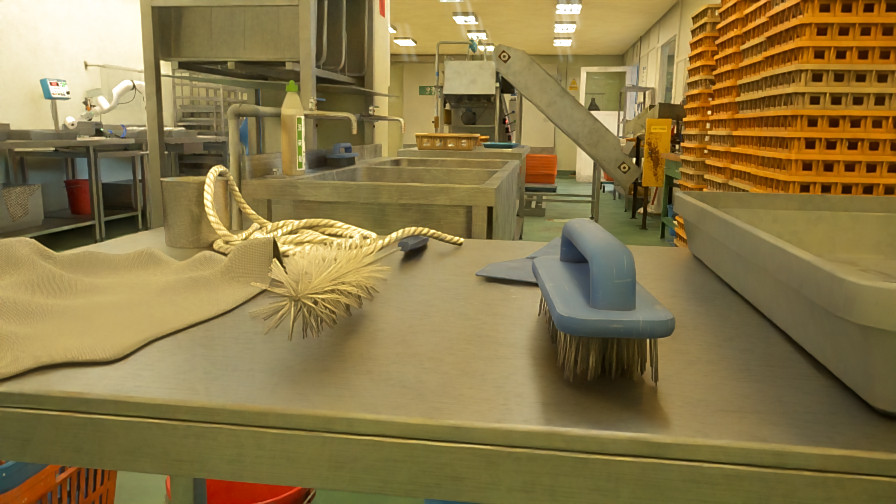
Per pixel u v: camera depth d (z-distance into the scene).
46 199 6.278
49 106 6.266
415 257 0.808
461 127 8.140
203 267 0.683
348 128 3.149
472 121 7.462
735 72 3.359
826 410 0.382
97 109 5.996
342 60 2.625
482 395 0.394
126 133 6.411
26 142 4.908
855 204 0.848
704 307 0.601
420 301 0.604
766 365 0.454
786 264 0.451
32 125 6.069
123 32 7.305
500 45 7.229
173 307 0.561
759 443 0.340
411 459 0.366
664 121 6.930
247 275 0.645
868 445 0.340
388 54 3.582
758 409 0.381
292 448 0.375
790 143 2.315
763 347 0.492
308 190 1.751
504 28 11.108
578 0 8.495
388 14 3.545
